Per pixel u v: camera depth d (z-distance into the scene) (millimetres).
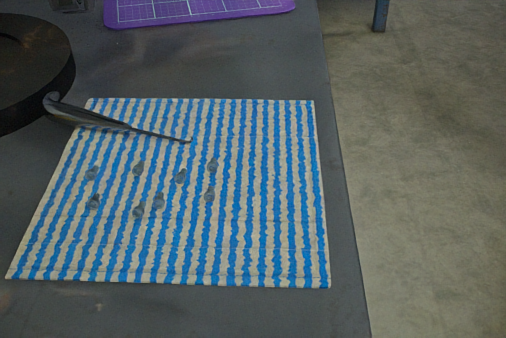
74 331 400
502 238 1534
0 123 569
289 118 592
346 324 402
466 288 1407
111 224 476
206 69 676
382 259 1482
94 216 483
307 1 821
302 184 513
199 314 410
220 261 444
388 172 1749
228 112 600
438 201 1647
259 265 441
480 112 1991
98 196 494
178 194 504
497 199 1651
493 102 2038
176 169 531
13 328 403
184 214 485
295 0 824
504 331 1312
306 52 705
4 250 459
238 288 427
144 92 639
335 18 2574
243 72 670
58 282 434
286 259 445
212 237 464
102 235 466
